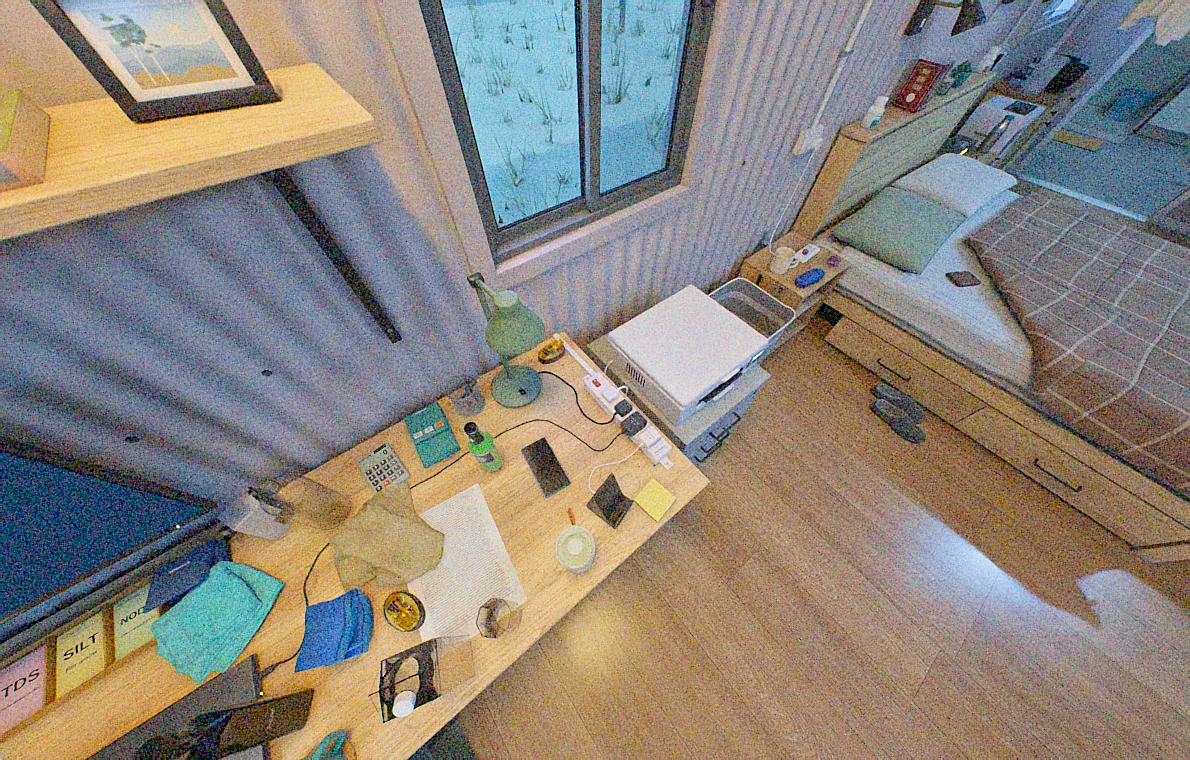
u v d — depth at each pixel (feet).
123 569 2.621
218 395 2.288
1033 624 4.474
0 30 1.129
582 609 4.493
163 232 1.669
